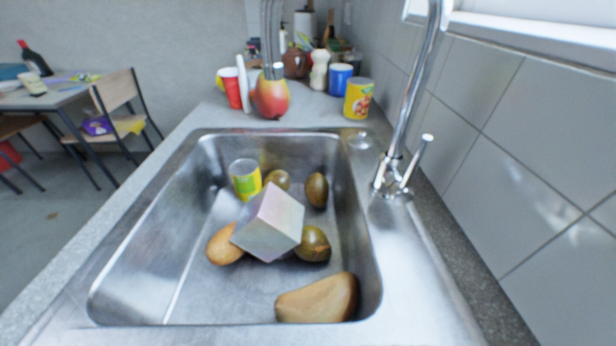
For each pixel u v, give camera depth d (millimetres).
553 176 219
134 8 1399
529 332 242
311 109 704
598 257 186
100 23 1448
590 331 191
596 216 187
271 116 615
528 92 244
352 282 354
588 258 193
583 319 196
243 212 479
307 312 324
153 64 1613
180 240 454
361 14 936
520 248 253
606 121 181
